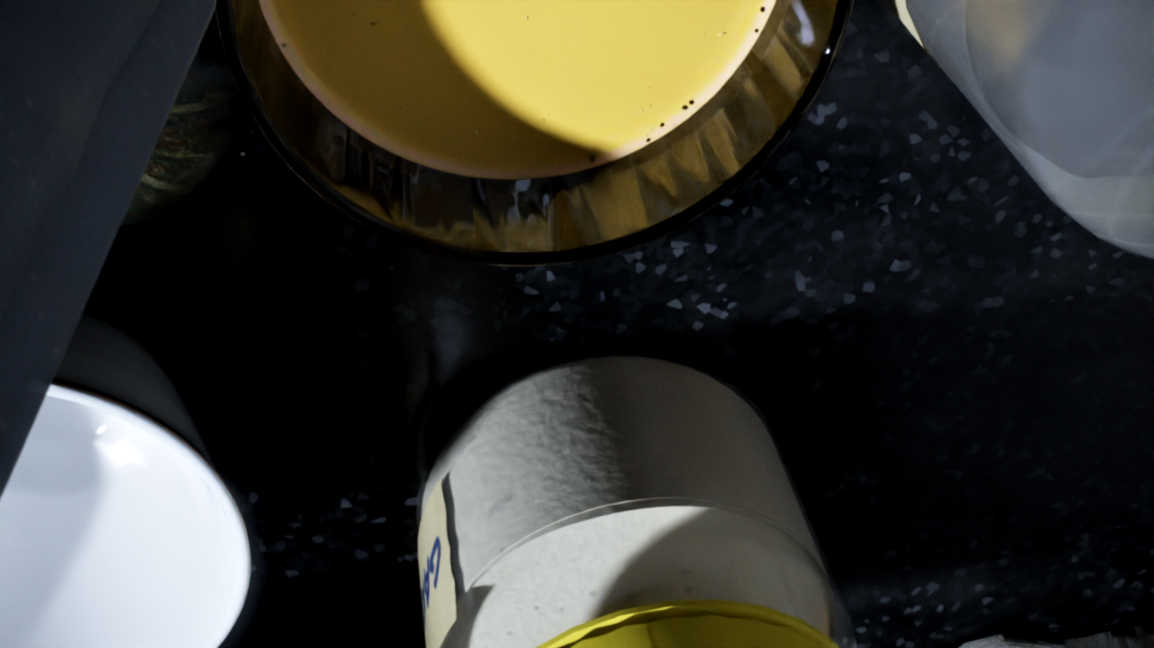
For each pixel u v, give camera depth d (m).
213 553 0.311
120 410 0.272
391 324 0.348
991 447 0.400
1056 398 0.393
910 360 0.378
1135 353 0.388
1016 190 0.353
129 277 0.331
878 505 0.407
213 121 0.254
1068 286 0.372
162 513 0.333
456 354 0.356
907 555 0.420
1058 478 0.411
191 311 0.338
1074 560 0.432
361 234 0.333
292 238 0.331
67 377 0.275
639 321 0.359
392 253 0.337
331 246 0.334
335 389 0.357
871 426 0.389
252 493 0.372
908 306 0.368
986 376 0.385
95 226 0.053
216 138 0.257
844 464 0.396
